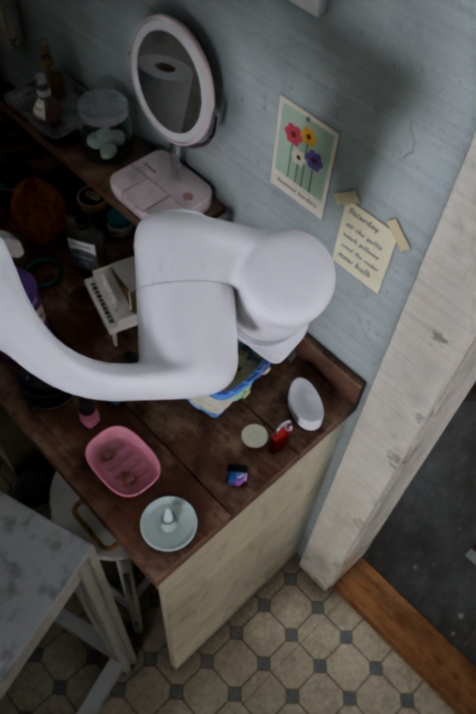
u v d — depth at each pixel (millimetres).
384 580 1846
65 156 1191
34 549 967
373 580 1845
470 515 1970
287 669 1711
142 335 494
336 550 1592
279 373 1197
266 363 1081
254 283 490
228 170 1079
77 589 1085
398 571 1866
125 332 1229
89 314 1248
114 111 1119
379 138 807
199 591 1289
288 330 528
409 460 1198
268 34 846
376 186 855
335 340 1125
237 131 1005
